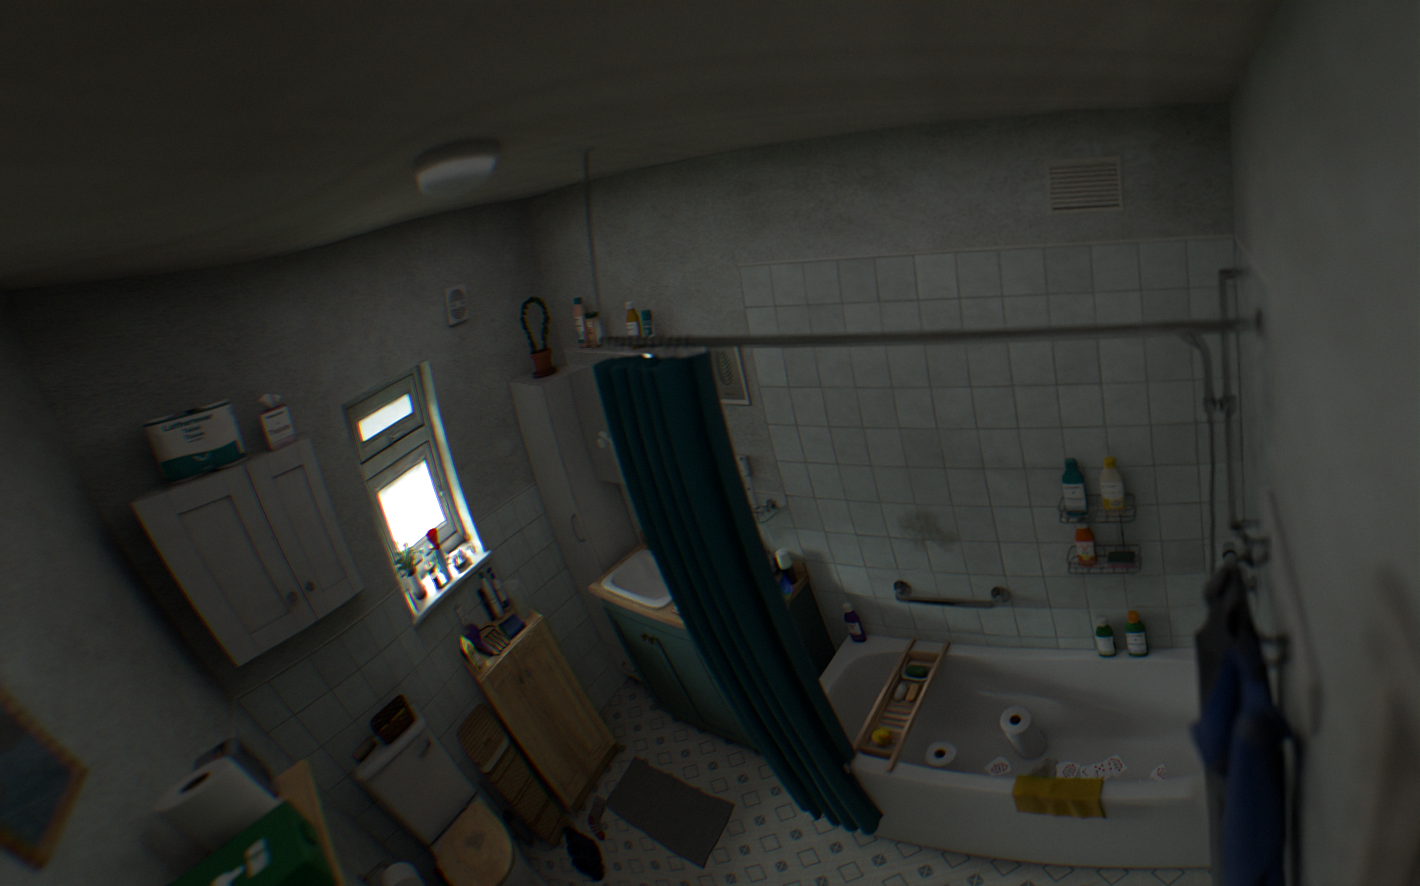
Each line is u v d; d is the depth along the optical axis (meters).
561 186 1.628
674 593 1.173
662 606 1.583
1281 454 0.983
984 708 2.088
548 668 1.055
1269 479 1.191
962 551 2.063
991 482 2.026
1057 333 1.186
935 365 1.949
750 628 1.199
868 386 1.943
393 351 0.590
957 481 2.018
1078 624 2.141
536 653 1.016
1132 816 1.494
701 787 1.386
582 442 1.727
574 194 1.716
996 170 1.866
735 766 1.606
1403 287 0.360
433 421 0.916
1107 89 1.453
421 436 0.804
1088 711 2.116
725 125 1.218
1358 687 0.475
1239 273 1.591
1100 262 1.934
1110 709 2.120
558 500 1.584
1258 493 1.470
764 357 1.899
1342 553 0.543
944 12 0.675
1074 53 1.004
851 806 1.337
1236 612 1.032
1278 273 0.929
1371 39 0.389
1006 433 2.001
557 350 1.805
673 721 1.687
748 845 1.209
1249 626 0.776
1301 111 0.665
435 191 0.439
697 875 0.877
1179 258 1.950
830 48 0.746
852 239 1.863
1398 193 0.360
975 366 1.958
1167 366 2.001
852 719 1.785
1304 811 0.794
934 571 2.070
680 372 1.128
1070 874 1.533
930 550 2.055
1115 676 2.107
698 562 1.175
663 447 1.093
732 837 1.206
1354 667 0.491
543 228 1.714
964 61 0.972
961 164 1.854
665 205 1.777
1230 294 1.978
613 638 1.707
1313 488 0.693
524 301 1.656
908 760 1.850
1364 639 0.459
